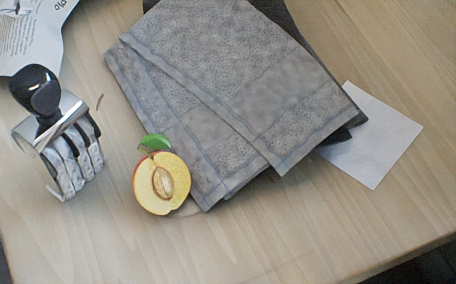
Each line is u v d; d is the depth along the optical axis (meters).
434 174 0.496
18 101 0.376
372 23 0.584
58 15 0.551
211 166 0.468
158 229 0.470
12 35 0.515
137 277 0.450
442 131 0.518
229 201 0.483
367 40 0.573
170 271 0.452
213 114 0.483
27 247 0.464
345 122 0.485
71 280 0.450
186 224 0.472
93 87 0.544
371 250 0.461
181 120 0.490
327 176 0.495
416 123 0.522
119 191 0.488
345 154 0.505
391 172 0.497
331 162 0.501
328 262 0.456
